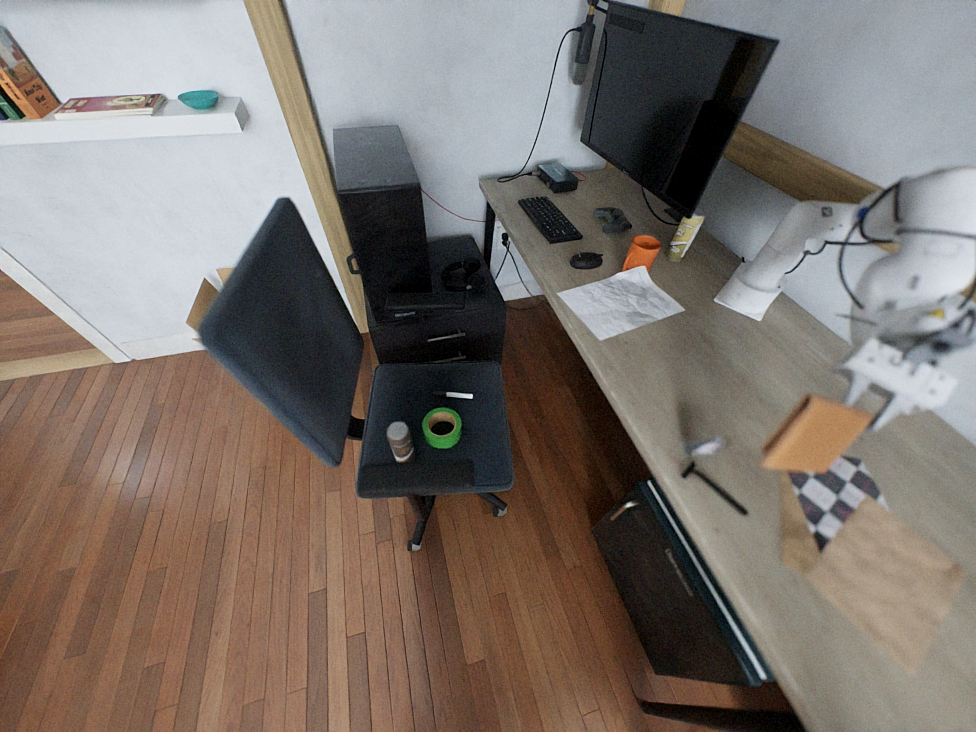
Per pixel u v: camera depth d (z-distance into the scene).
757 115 1.066
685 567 0.816
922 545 0.618
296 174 1.355
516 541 1.296
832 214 0.795
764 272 0.918
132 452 1.458
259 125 1.215
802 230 0.820
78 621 1.106
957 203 0.532
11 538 1.245
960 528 0.640
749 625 0.552
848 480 0.688
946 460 0.726
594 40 1.292
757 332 0.947
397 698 1.021
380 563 1.236
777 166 1.004
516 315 2.060
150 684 1.022
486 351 1.503
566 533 1.319
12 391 1.621
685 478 0.678
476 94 1.319
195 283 1.565
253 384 0.569
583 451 1.531
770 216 1.089
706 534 0.619
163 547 1.244
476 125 1.397
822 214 0.797
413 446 0.921
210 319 0.497
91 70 1.020
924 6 0.722
